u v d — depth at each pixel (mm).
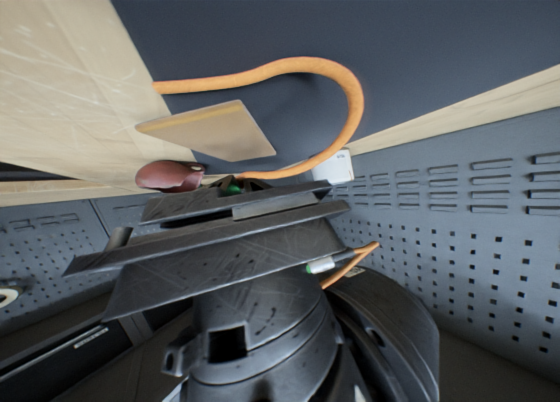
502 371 247
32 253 504
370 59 59
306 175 482
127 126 89
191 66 51
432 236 284
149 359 521
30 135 85
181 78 56
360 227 393
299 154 237
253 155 179
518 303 229
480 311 265
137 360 522
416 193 281
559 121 166
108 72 52
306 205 55
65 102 63
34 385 411
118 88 60
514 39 58
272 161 271
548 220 190
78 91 58
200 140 108
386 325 52
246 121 87
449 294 292
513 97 123
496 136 199
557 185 178
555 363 220
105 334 512
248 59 51
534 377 236
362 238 399
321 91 76
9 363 387
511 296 233
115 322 531
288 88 70
